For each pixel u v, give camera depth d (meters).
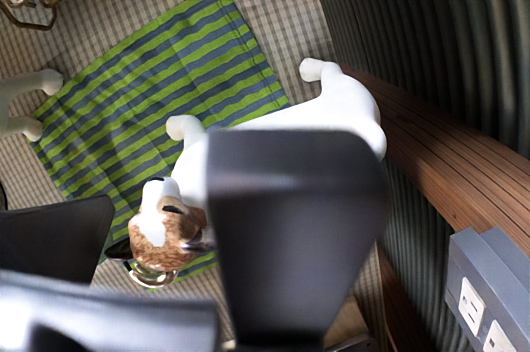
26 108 0.218
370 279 0.323
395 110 0.421
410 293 0.807
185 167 0.174
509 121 0.250
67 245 0.109
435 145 0.311
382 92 0.501
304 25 0.212
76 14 0.192
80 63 0.209
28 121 0.212
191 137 0.191
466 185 0.240
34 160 0.239
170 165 0.251
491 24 0.220
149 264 0.133
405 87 0.487
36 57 0.202
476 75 0.285
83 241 0.121
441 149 0.300
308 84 0.231
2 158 0.234
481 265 0.157
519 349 0.113
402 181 0.647
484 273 0.151
